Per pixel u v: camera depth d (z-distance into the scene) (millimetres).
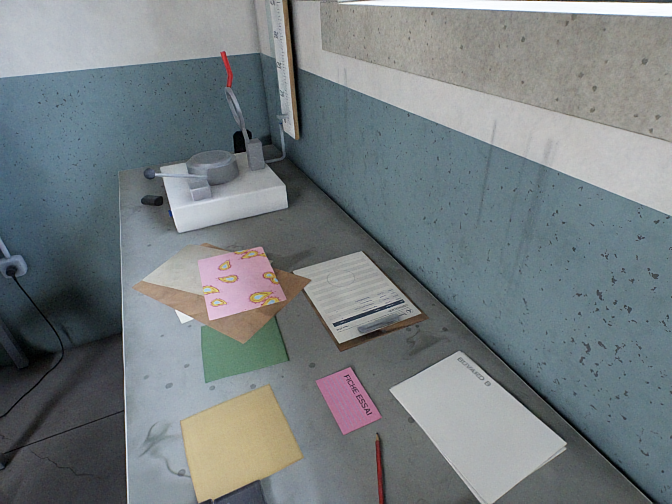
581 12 510
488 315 838
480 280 832
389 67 926
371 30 949
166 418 734
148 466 660
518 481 614
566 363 683
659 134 465
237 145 1811
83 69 1588
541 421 696
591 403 657
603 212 554
